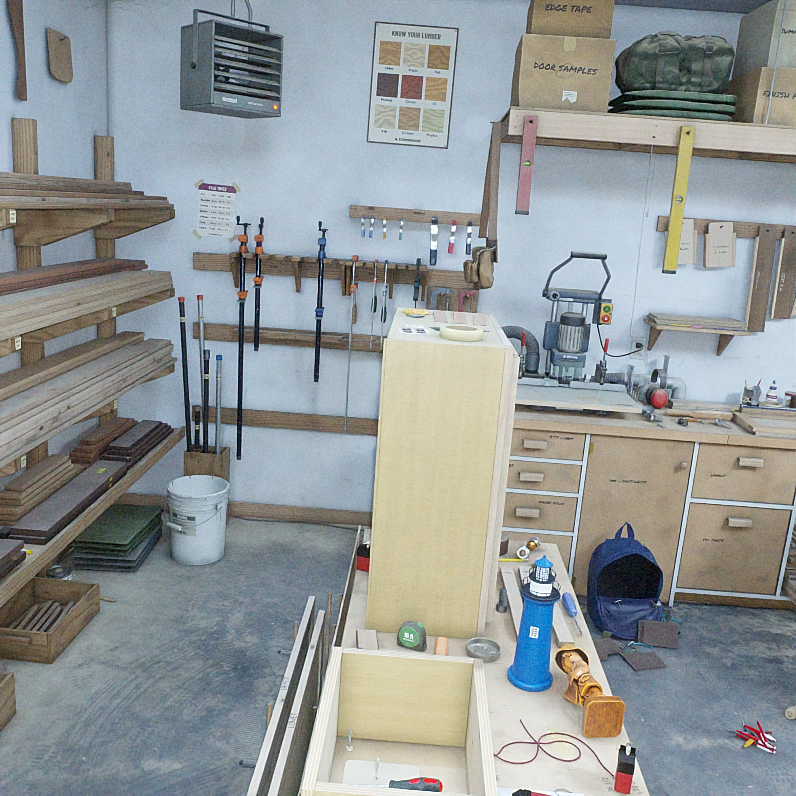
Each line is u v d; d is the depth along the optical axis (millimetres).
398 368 1856
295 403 4327
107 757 2513
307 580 3789
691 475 3621
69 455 3631
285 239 4125
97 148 3872
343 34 3883
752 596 3746
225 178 4065
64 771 2438
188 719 2725
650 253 4067
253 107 3477
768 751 2760
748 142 3350
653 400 3948
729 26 3805
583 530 3705
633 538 3604
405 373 1858
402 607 1997
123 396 4357
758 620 3700
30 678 2885
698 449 3602
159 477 4458
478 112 3943
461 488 1918
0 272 3109
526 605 1797
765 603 3827
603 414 3756
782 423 3717
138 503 4485
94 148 3873
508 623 2102
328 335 4198
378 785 1458
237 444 4295
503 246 4089
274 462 4410
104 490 3338
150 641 3181
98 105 3889
